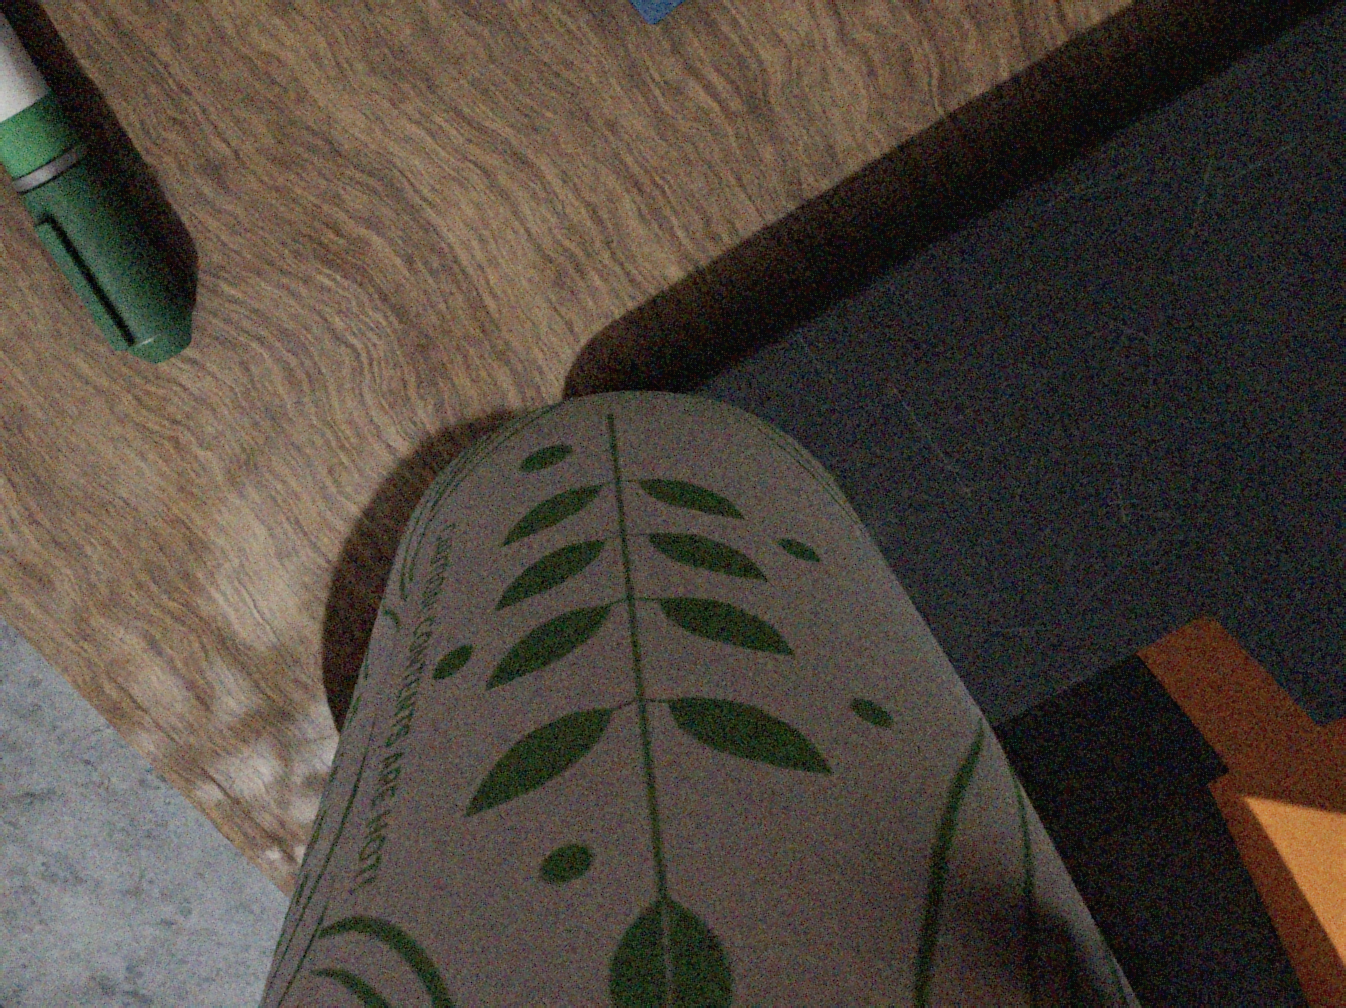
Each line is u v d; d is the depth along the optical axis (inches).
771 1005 3.37
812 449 12.86
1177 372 12.69
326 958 4.18
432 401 13.31
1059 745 3.57
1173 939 3.34
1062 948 3.85
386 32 11.94
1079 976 3.77
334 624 14.24
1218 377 12.72
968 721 5.03
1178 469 13.08
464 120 12.27
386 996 3.79
